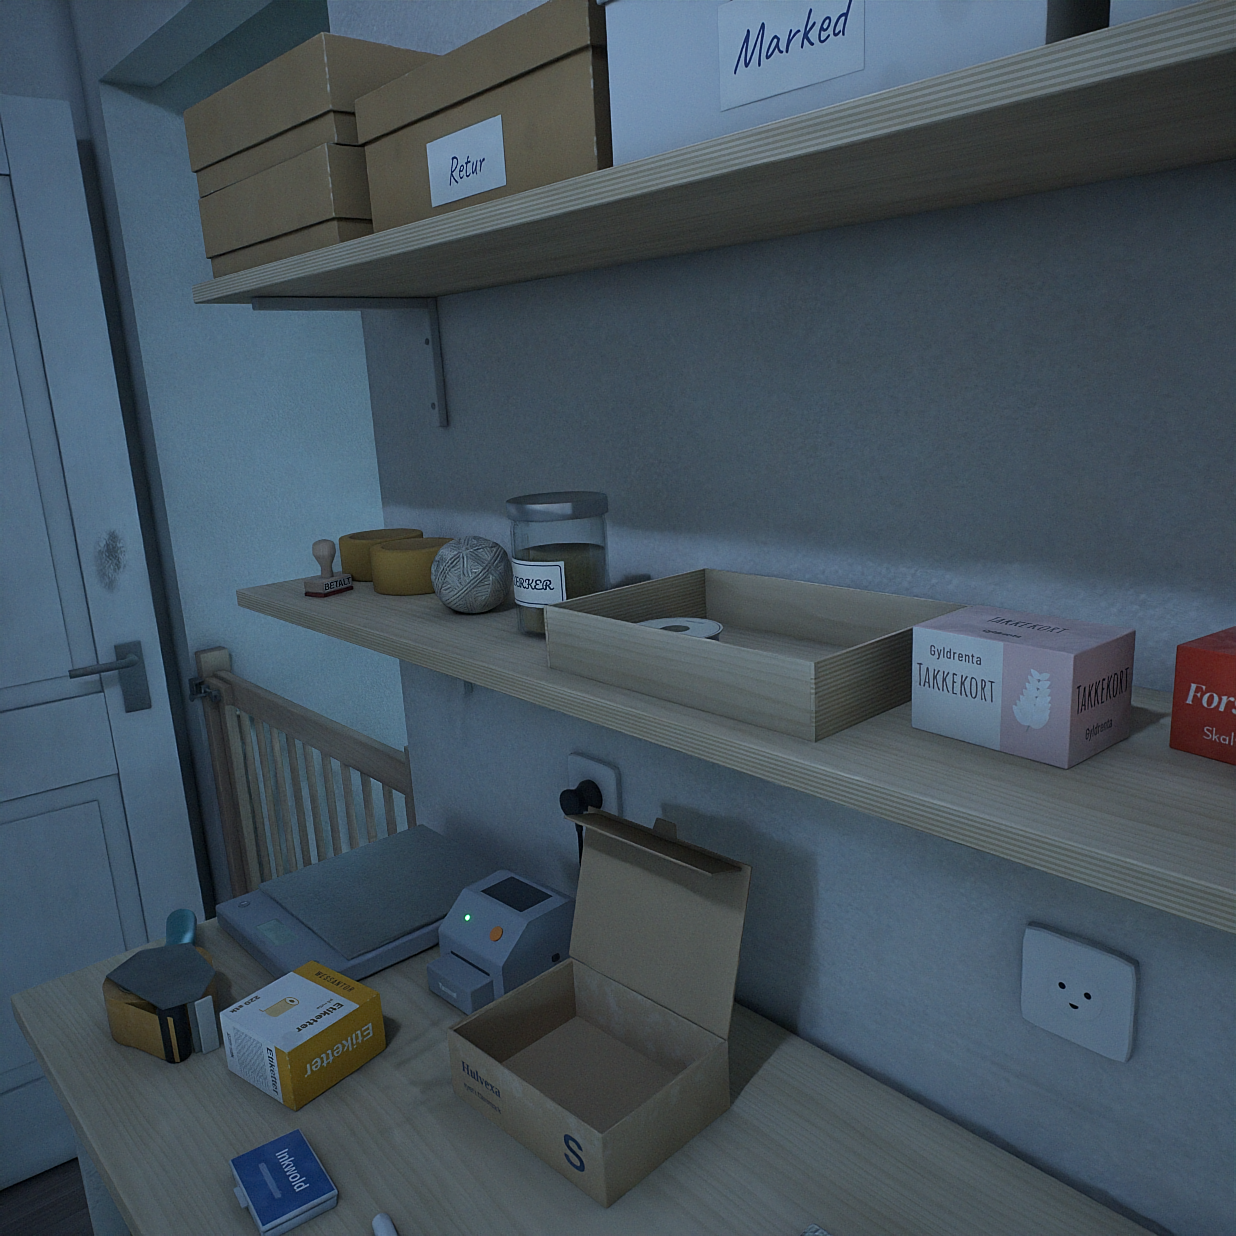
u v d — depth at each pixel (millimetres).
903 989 884
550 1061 951
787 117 532
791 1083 909
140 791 2072
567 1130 799
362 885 1240
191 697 2065
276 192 952
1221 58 372
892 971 890
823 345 816
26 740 1933
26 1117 2040
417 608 1040
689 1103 840
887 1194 782
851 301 788
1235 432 610
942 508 765
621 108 615
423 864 1286
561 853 1242
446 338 1209
